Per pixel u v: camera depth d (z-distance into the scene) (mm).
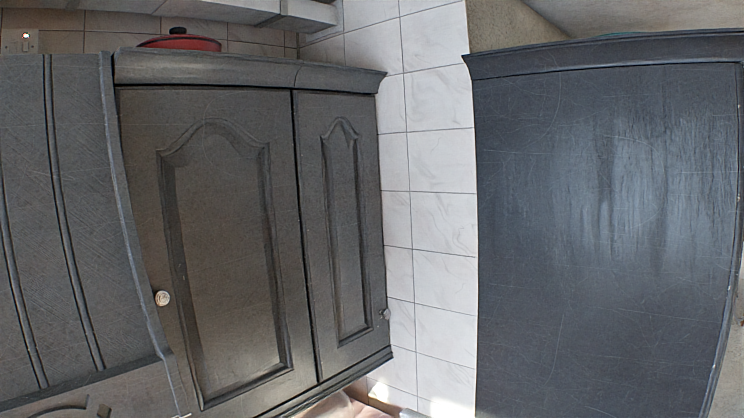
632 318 756
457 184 987
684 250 674
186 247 727
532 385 926
